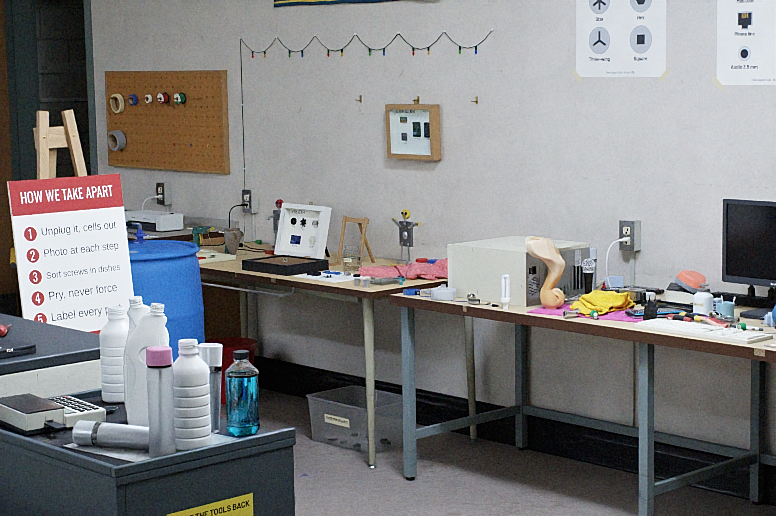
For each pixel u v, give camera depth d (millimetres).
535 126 6440
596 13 6148
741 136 5715
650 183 6038
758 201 5407
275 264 6700
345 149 7321
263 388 7934
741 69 5685
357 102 7227
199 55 8083
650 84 5992
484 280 5869
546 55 6359
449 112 6796
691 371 5983
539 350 6547
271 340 7877
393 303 6067
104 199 5273
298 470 6352
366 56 7151
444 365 6975
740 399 5832
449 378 6960
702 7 5784
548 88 6369
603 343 6289
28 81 9611
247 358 3078
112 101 8619
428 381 7062
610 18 6099
